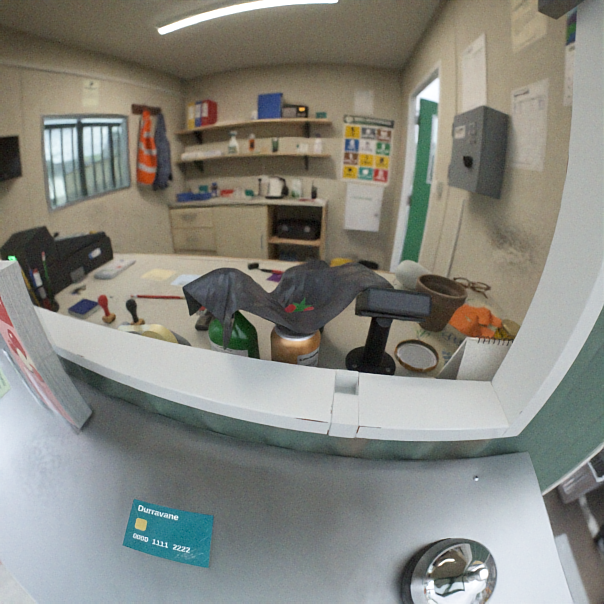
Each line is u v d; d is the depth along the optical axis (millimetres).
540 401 167
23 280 146
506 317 573
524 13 206
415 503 185
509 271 586
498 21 309
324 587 121
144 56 1168
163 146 1901
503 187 587
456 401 227
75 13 402
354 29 1074
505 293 604
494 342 269
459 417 209
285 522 176
